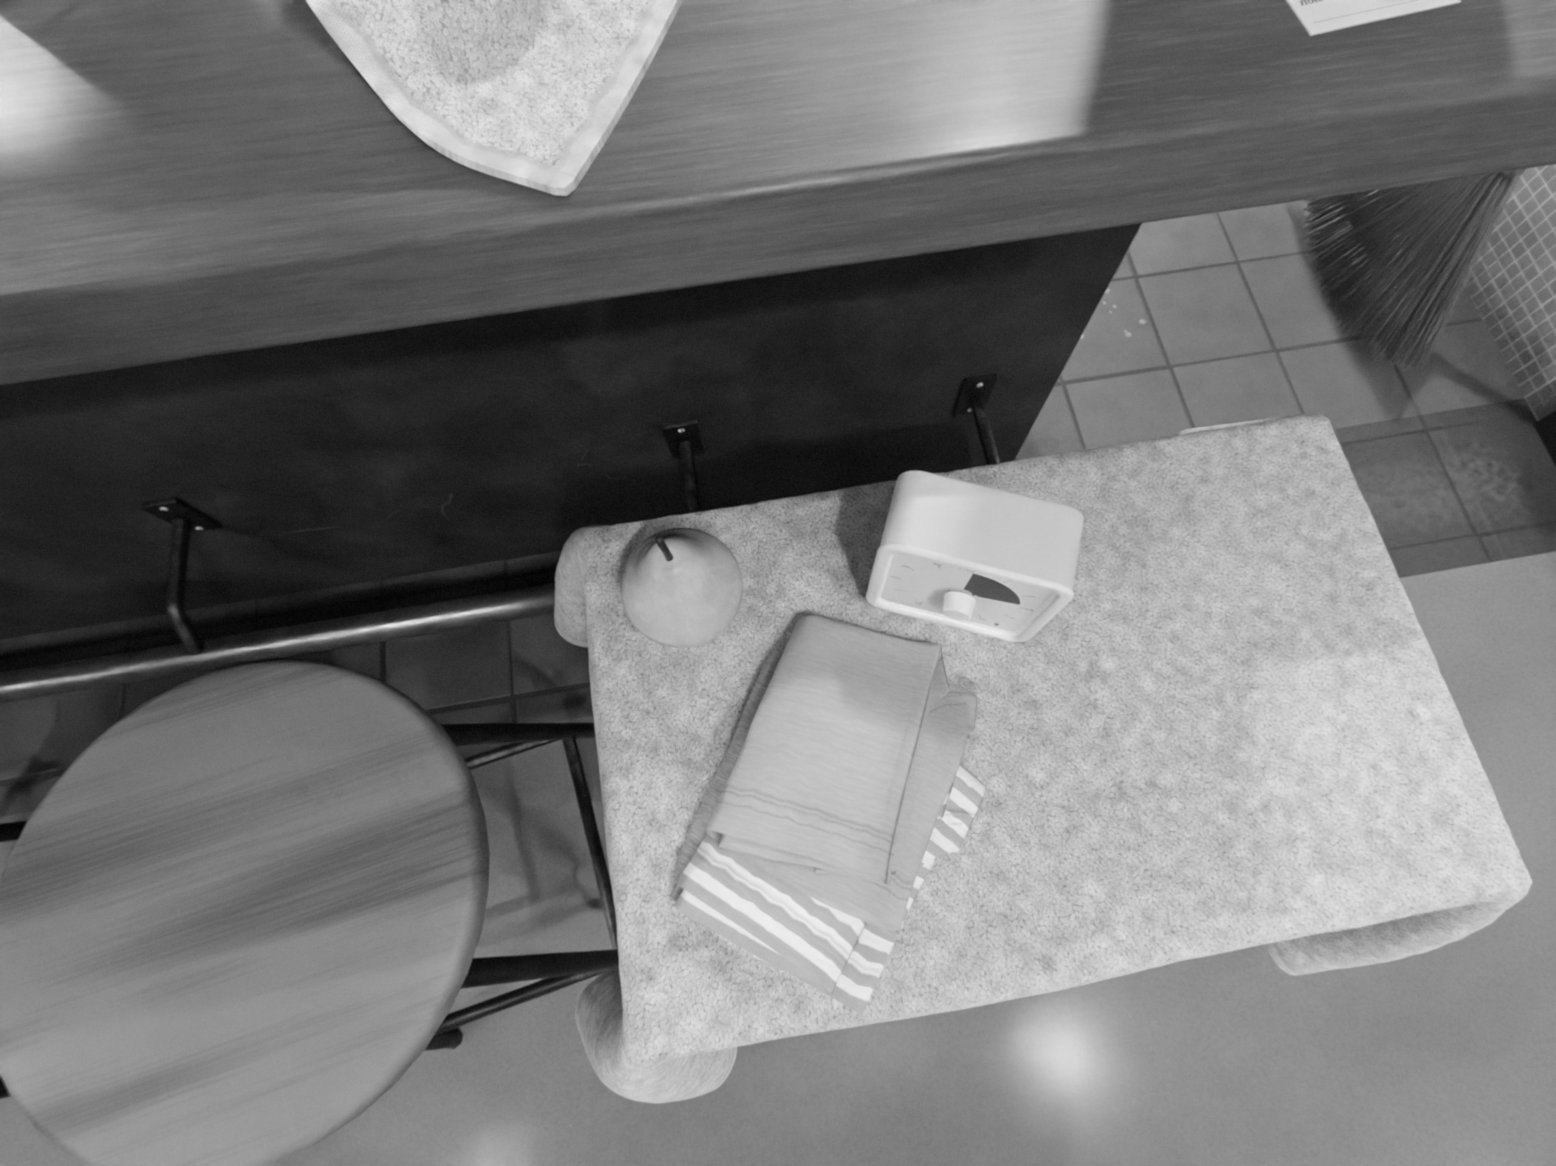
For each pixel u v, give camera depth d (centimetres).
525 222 31.7
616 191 32.0
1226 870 43.4
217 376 76.8
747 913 40.5
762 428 103.7
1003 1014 107.7
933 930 42.5
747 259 35.5
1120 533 50.0
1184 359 141.2
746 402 97.2
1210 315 144.3
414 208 31.7
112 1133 46.8
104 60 34.3
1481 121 35.3
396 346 77.2
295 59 34.3
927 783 42.5
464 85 32.1
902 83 33.8
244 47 34.6
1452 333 143.0
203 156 32.6
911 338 90.6
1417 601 126.6
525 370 84.1
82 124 33.1
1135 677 47.0
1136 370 140.5
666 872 43.3
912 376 98.1
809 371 93.3
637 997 41.2
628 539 49.7
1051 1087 104.9
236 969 49.8
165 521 98.6
